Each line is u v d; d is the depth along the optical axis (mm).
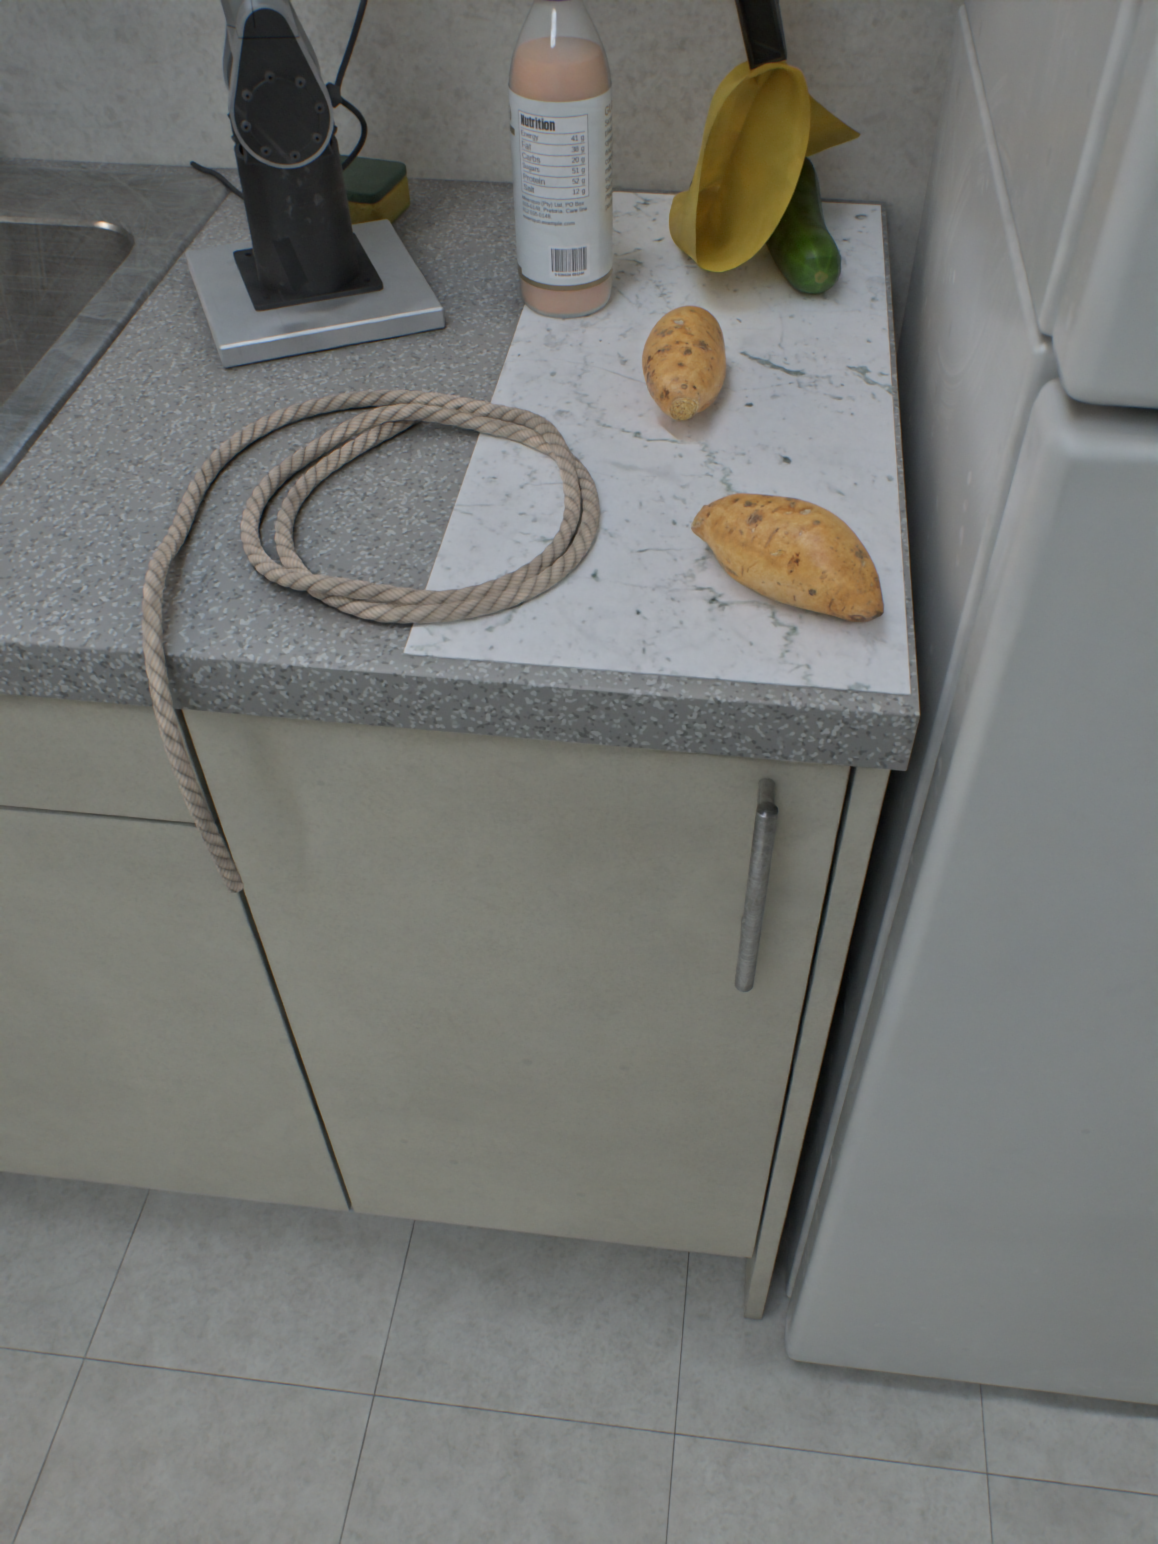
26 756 784
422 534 717
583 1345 1292
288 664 643
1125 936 702
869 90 968
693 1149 1055
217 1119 1119
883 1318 1133
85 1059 1066
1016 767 617
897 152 998
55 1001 1000
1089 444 490
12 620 666
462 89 1002
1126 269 438
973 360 669
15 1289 1331
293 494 727
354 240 929
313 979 932
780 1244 1364
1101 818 636
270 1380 1269
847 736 633
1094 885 674
